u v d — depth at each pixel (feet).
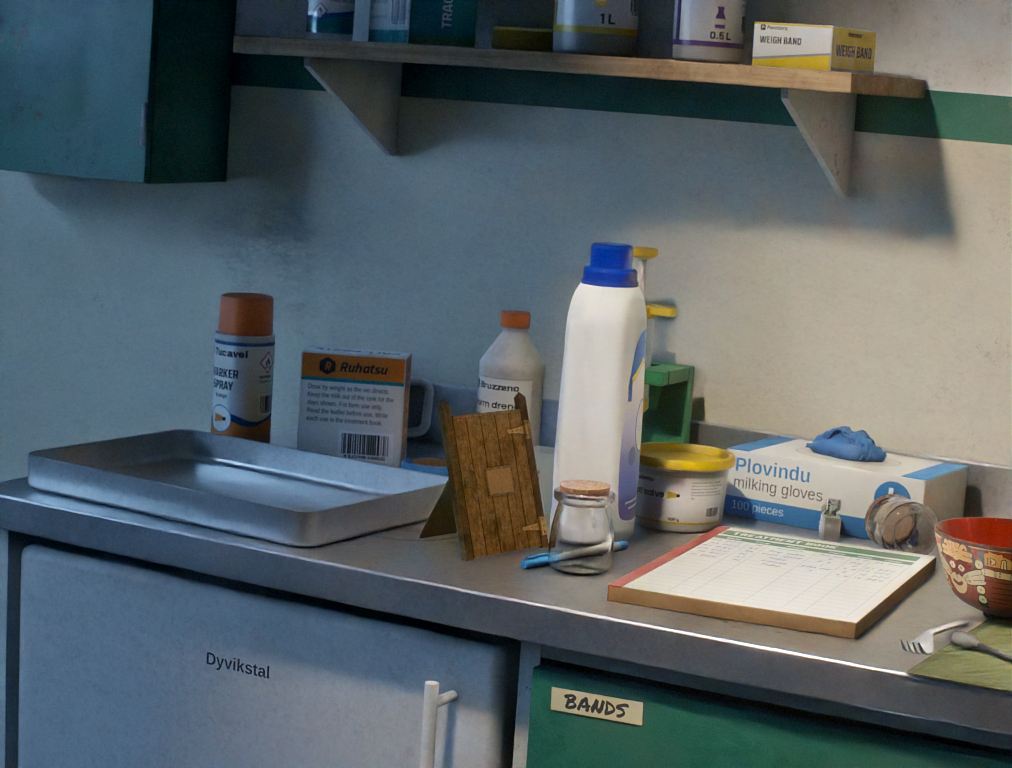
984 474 7.368
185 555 6.602
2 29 8.718
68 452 7.254
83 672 6.960
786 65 7.077
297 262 8.744
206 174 8.753
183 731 6.777
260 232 8.821
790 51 7.064
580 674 6.036
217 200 8.913
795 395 7.747
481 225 8.316
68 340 9.368
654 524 7.066
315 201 8.677
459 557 6.517
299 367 8.782
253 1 8.746
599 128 8.037
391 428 7.629
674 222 7.922
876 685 5.543
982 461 7.410
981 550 5.934
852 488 7.140
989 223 7.342
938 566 6.781
